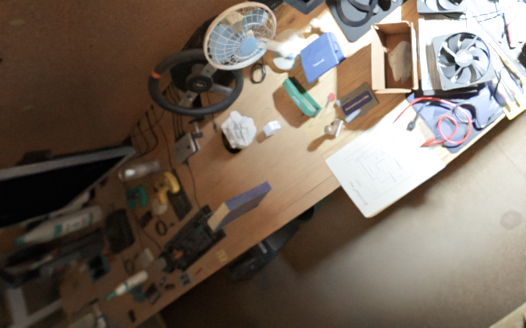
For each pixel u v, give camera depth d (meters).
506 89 0.636
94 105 0.391
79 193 0.285
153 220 0.474
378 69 0.569
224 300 0.898
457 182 1.222
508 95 0.632
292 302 0.950
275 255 0.822
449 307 0.994
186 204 0.500
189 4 0.526
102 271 0.372
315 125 0.608
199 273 0.441
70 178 0.233
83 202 0.421
